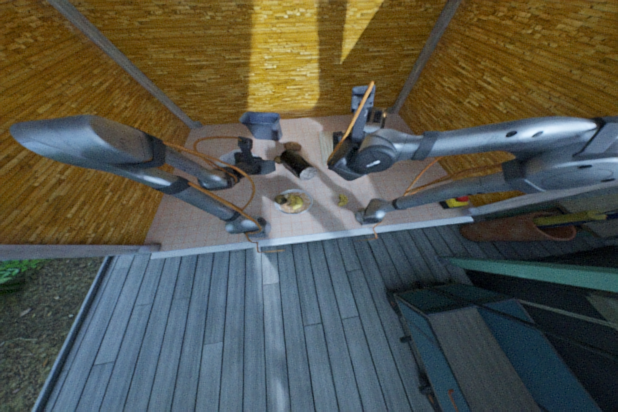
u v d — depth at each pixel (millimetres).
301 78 715
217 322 977
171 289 1075
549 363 573
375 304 1020
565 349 708
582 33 320
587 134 135
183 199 266
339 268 1137
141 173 205
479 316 805
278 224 570
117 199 490
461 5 518
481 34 481
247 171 496
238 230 438
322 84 752
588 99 327
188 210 604
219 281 1099
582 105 335
